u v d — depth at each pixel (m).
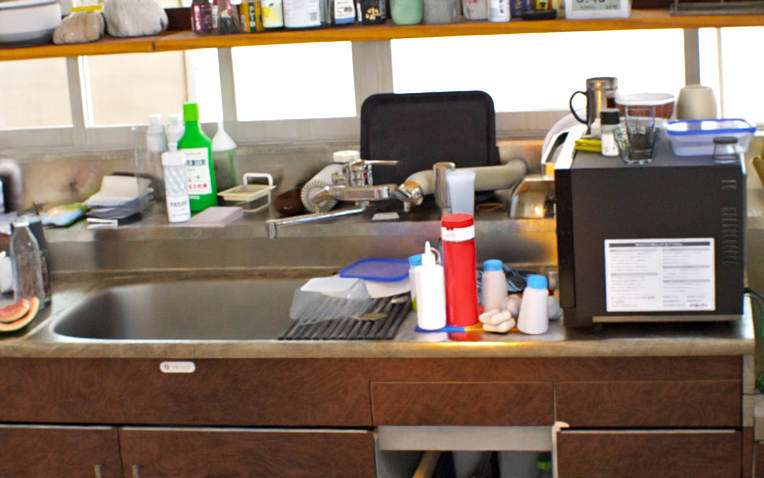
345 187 3.689
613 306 3.097
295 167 3.994
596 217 3.059
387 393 3.187
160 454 3.327
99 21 3.860
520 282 3.460
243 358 3.231
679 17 3.518
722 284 3.042
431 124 3.908
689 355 3.011
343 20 3.745
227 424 3.576
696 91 3.368
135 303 3.749
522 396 3.132
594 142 3.198
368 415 3.208
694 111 3.371
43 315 3.504
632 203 3.037
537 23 3.587
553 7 3.674
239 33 3.779
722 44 5.177
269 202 3.968
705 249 3.031
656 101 3.311
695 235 3.028
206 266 3.804
